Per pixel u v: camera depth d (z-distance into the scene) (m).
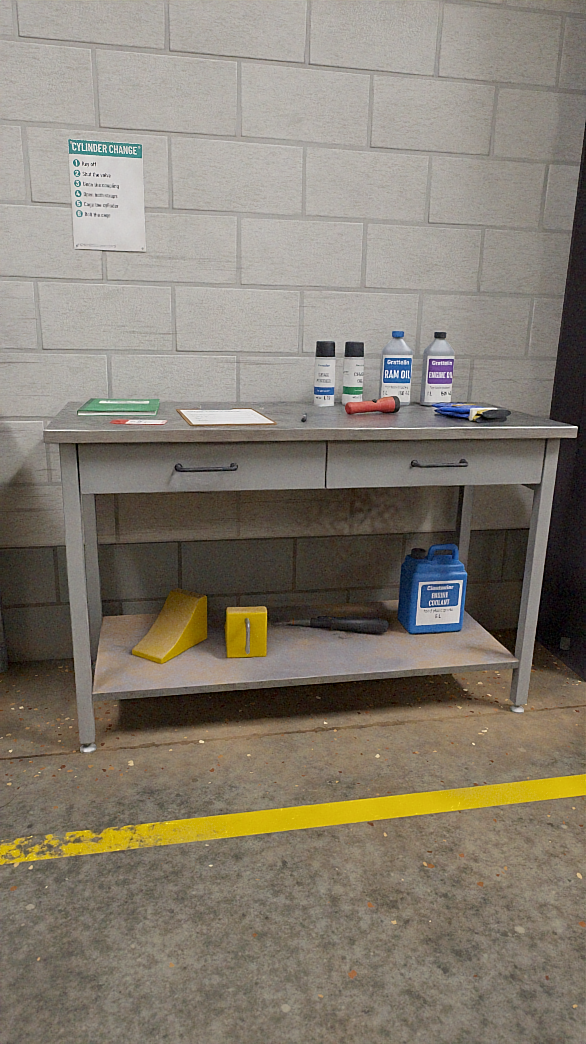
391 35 2.168
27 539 2.375
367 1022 1.244
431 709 2.252
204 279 2.257
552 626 2.844
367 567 2.650
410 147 2.268
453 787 1.877
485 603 2.794
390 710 2.241
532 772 1.948
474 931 1.435
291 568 2.591
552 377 2.584
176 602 2.245
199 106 2.119
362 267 2.345
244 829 1.704
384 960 1.365
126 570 2.471
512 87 2.280
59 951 1.368
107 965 1.341
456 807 1.799
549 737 2.115
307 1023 1.239
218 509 2.475
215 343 2.318
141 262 2.207
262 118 2.163
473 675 2.476
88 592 2.372
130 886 1.527
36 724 2.118
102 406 2.038
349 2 2.121
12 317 2.179
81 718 1.952
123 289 2.219
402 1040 1.214
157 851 1.628
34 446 2.296
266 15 2.088
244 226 2.238
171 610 2.239
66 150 2.083
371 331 2.408
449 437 1.904
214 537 2.501
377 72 2.191
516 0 2.211
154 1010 1.256
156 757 1.974
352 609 2.550
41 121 2.051
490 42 2.229
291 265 2.298
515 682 2.221
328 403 2.281
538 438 1.992
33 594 2.431
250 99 2.142
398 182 2.292
